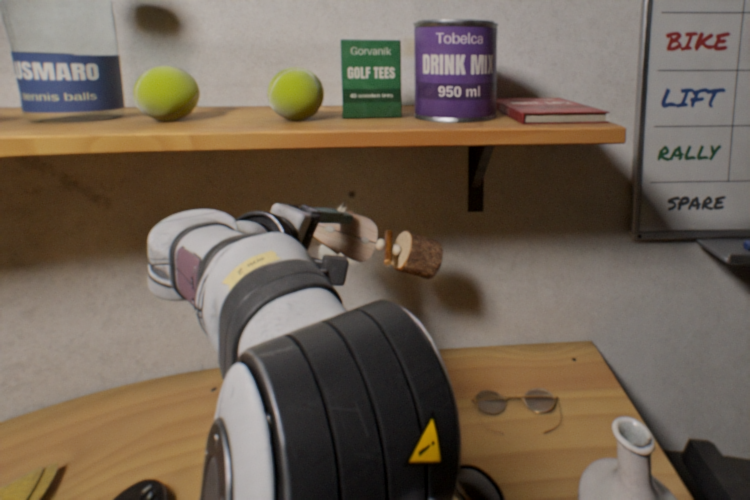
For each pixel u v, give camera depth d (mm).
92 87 570
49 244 741
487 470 601
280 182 764
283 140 517
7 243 737
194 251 300
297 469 134
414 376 160
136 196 744
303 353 159
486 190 801
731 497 736
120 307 764
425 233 800
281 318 189
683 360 881
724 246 800
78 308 758
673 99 797
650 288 856
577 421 675
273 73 740
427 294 814
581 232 829
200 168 748
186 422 691
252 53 733
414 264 647
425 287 812
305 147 520
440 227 801
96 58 571
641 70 782
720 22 788
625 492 431
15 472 686
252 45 732
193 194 752
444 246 806
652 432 892
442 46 572
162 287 373
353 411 146
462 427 660
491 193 803
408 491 149
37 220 736
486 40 583
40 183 729
